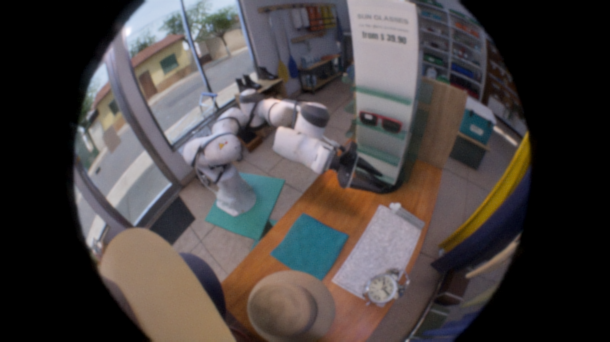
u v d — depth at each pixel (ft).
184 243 4.893
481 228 1.115
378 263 1.747
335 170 1.738
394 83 1.355
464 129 4.347
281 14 6.556
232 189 2.435
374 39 1.170
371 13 0.993
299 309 1.121
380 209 2.207
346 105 8.743
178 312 0.300
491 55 4.218
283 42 7.847
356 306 1.471
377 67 1.354
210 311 0.330
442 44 7.717
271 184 3.050
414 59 1.072
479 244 1.159
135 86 3.606
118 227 4.148
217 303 0.915
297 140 1.697
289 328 1.008
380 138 1.879
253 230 2.511
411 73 1.179
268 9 5.943
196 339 0.245
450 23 5.612
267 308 1.147
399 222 2.022
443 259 1.791
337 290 1.645
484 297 0.459
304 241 2.105
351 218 2.222
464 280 2.143
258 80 7.740
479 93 7.726
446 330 0.677
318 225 2.221
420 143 2.434
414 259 1.662
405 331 2.310
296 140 1.697
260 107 2.666
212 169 2.089
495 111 6.177
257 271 1.925
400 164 1.921
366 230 2.058
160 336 0.189
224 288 1.783
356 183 1.636
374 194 2.391
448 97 1.663
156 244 0.485
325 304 1.375
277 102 2.496
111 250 0.439
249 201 2.743
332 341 1.219
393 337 2.301
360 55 1.370
